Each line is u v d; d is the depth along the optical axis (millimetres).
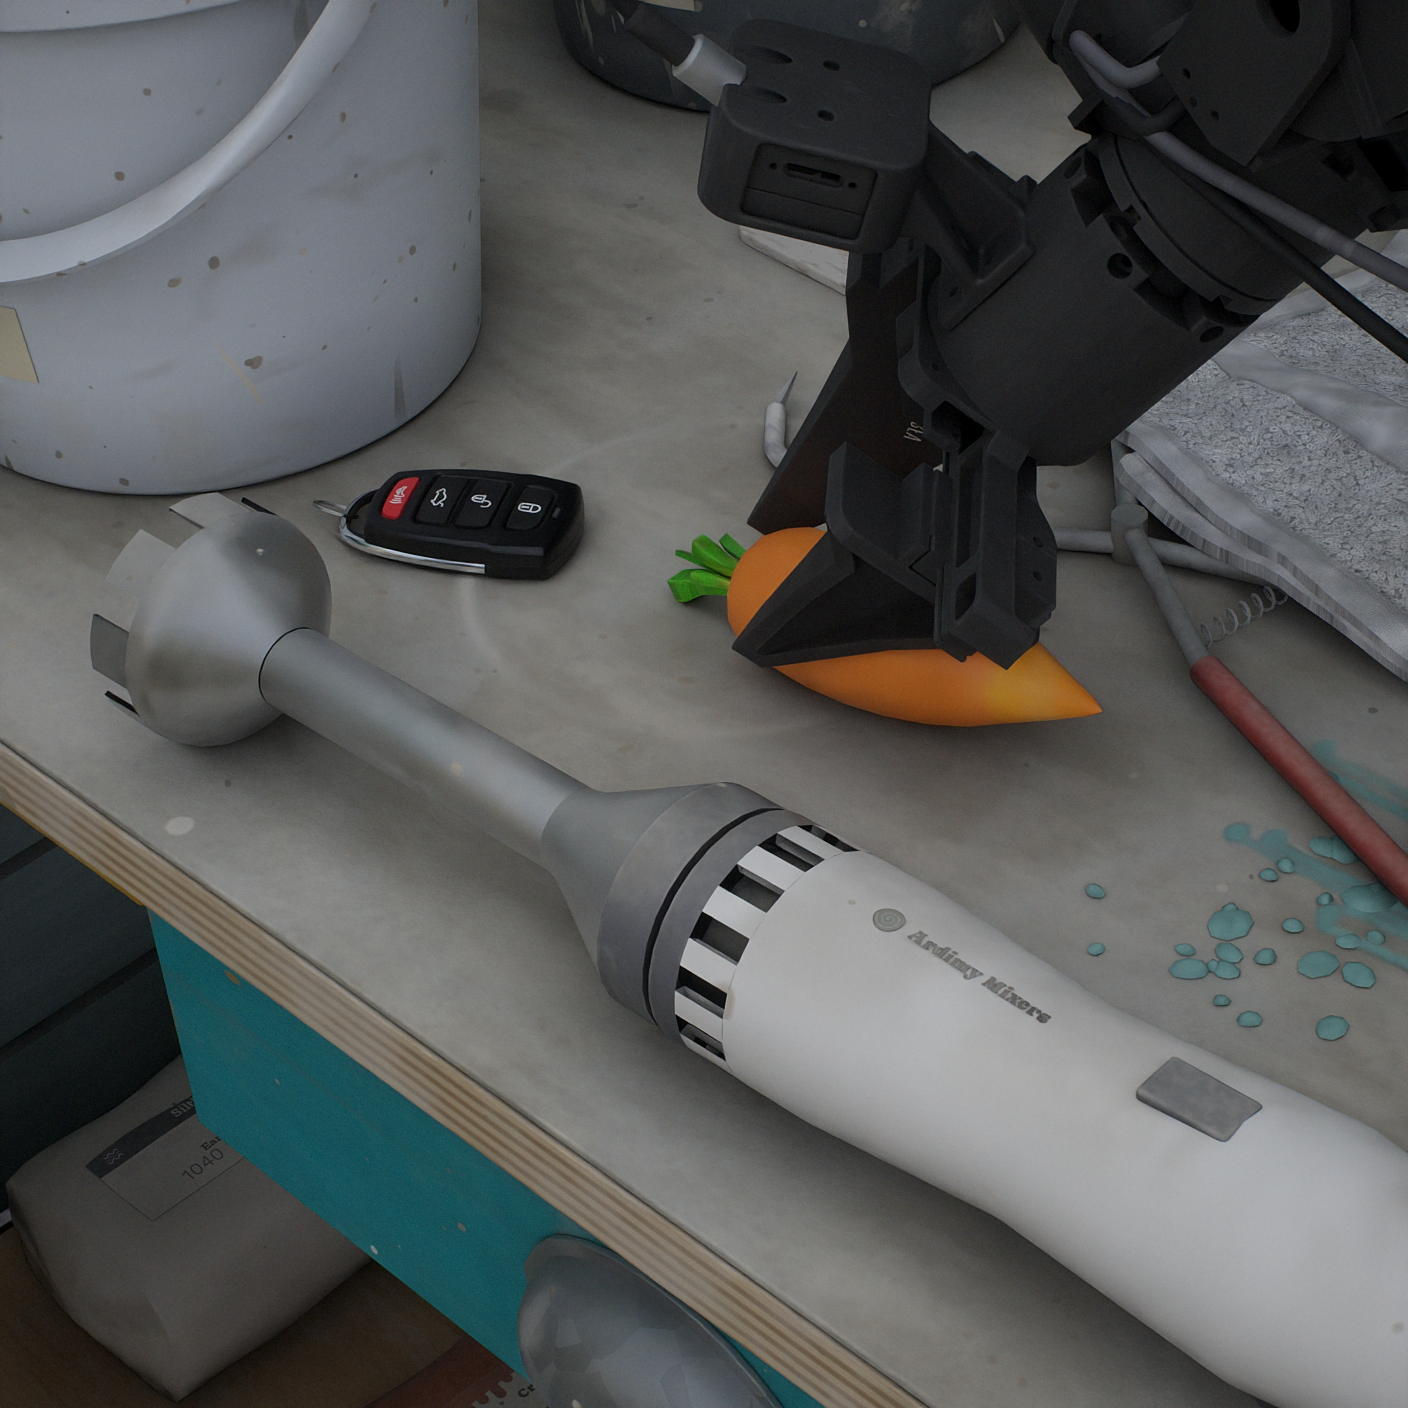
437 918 764
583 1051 725
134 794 808
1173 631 817
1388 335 668
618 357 955
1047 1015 642
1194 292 713
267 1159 914
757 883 682
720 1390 752
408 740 753
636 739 812
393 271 892
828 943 661
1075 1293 660
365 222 873
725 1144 699
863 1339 654
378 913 766
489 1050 727
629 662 837
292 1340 1606
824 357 947
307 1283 1592
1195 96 659
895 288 782
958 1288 663
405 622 858
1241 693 790
